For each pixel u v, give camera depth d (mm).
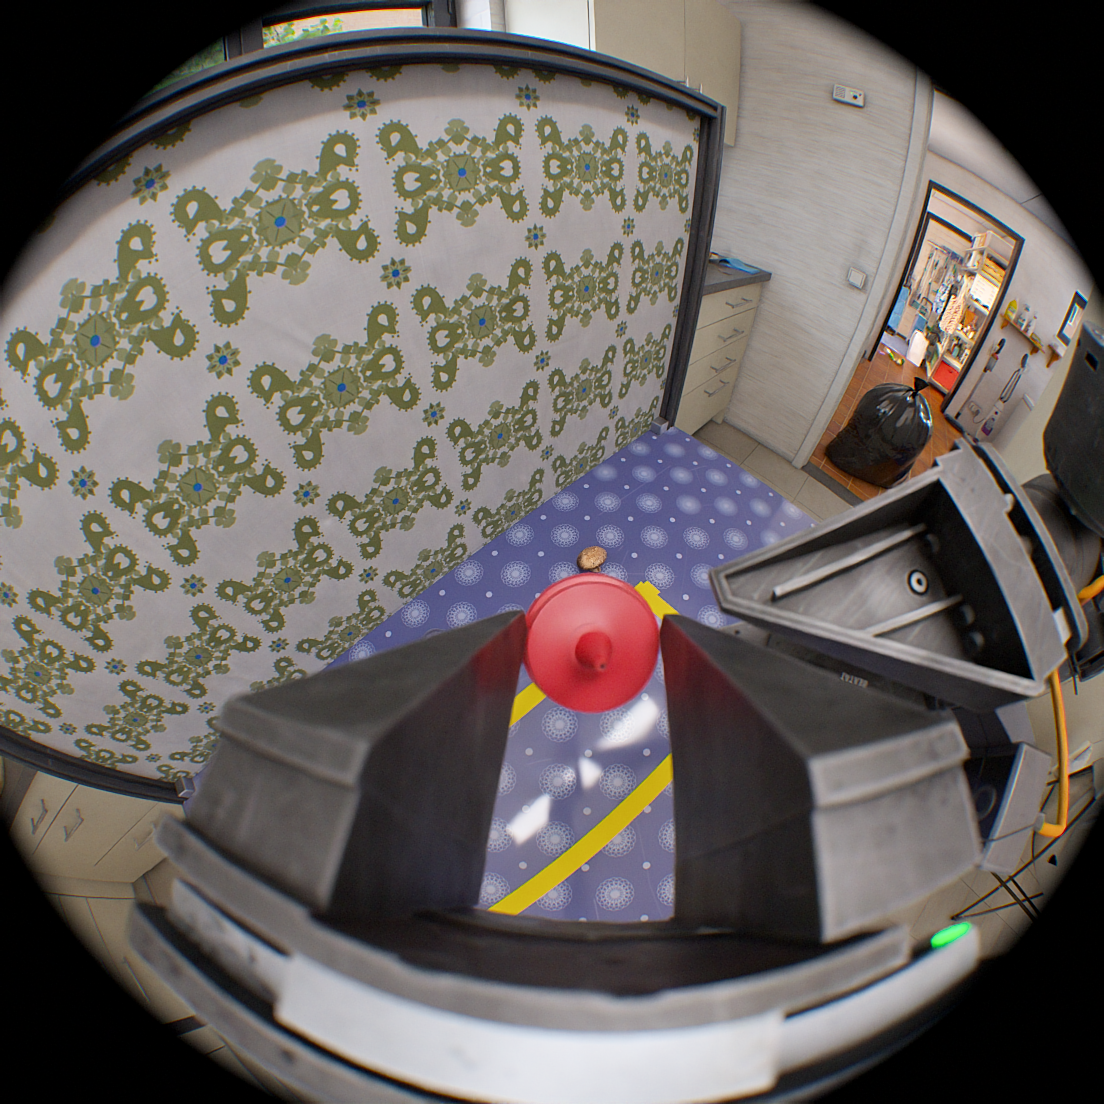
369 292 250
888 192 522
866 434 1469
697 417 1585
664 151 295
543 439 559
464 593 578
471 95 151
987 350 1463
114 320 102
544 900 330
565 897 332
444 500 492
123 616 212
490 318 354
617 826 383
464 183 223
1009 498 50
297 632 427
